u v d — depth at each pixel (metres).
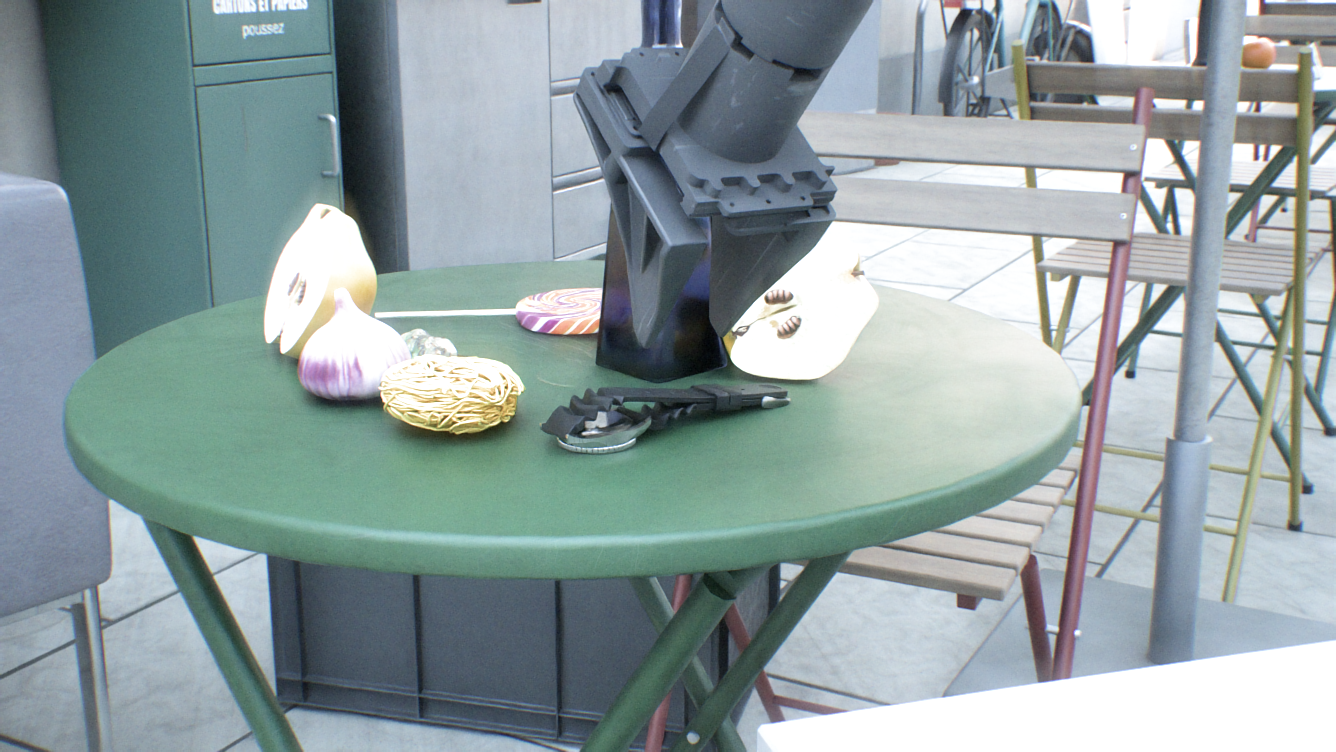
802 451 0.773
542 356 0.950
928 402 0.854
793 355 0.887
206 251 3.006
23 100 3.079
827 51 0.633
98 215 3.120
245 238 3.095
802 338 0.886
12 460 1.539
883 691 2.040
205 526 0.710
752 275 0.725
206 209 2.993
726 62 0.642
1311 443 3.039
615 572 0.666
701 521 0.680
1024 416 0.829
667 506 0.698
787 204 0.678
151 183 3.026
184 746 1.910
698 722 1.163
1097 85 2.245
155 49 2.939
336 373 0.832
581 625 1.859
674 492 0.716
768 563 0.681
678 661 0.754
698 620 0.741
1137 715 0.522
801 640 2.189
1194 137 2.226
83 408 0.848
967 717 0.520
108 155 3.067
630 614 1.837
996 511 1.378
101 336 3.198
